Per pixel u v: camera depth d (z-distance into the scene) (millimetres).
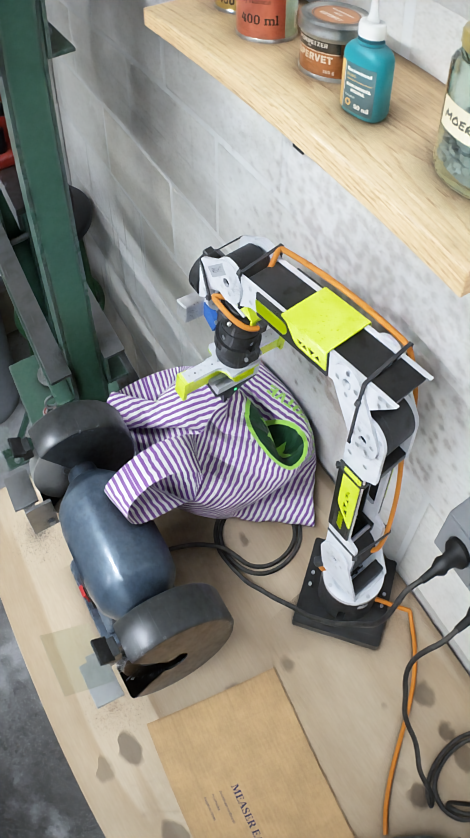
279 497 1058
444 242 398
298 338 692
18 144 848
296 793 797
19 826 1395
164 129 1215
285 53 568
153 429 1097
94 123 1639
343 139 471
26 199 926
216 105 982
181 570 1014
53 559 1026
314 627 937
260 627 955
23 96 803
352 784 803
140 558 811
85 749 842
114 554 811
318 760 828
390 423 658
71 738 851
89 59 1476
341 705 877
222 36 595
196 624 735
